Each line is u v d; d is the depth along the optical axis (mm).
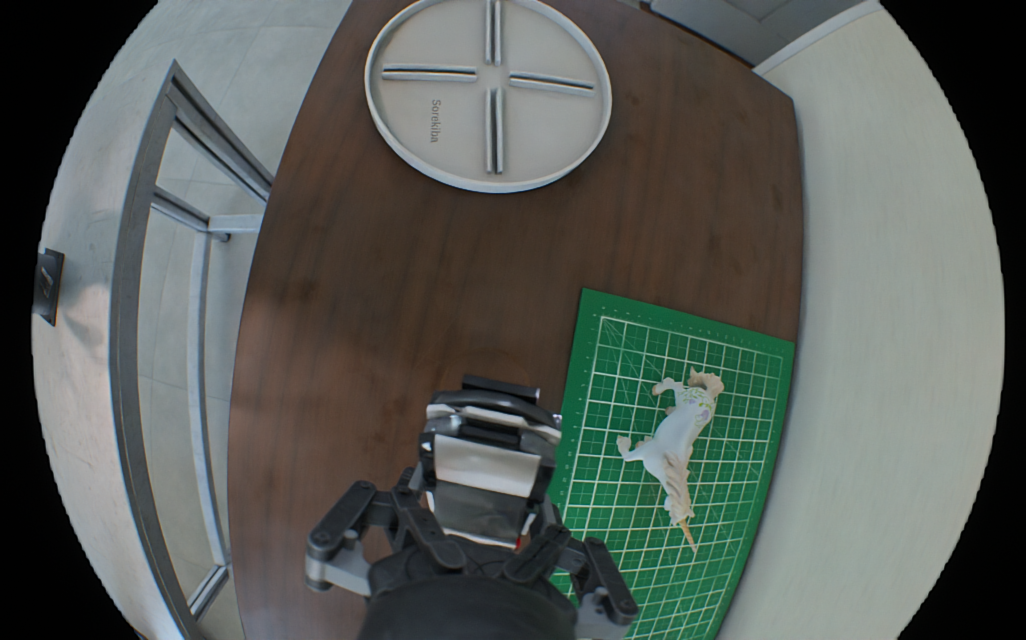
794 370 439
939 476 199
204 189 876
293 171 290
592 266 353
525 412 174
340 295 301
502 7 321
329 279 299
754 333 398
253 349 283
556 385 344
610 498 354
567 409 344
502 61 321
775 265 412
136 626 180
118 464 216
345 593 296
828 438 365
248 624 267
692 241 381
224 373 900
